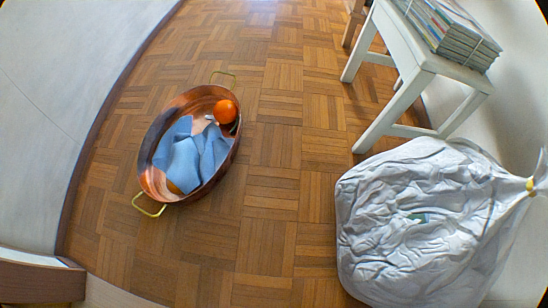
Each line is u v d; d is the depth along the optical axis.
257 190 0.586
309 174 0.608
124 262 0.475
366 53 0.634
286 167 0.617
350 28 0.776
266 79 0.769
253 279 0.481
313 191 0.586
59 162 0.476
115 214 0.536
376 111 0.718
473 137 0.414
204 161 0.574
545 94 0.148
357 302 0.448
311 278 0.483
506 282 0.199
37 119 0.363
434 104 0.607
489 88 0.287
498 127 0.316
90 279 0.433
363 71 0.812
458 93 0.473
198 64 0.811
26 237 0.302
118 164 0.609
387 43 0.429
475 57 0.278
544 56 0.125
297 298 0.460
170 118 0.659
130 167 0.606
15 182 0.285
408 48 0.343
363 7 0.735
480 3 0.282
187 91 0.644
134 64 0.822
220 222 0.545
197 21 0.982
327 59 0.834
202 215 0.551
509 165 0.275
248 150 0.639
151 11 0.831
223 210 0.559
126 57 0.758
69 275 0.361
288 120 0.688
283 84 0.759
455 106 0.493
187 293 0.455
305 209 0.564
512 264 0.202
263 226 0.543
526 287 0.132
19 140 0.299
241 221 0.548
